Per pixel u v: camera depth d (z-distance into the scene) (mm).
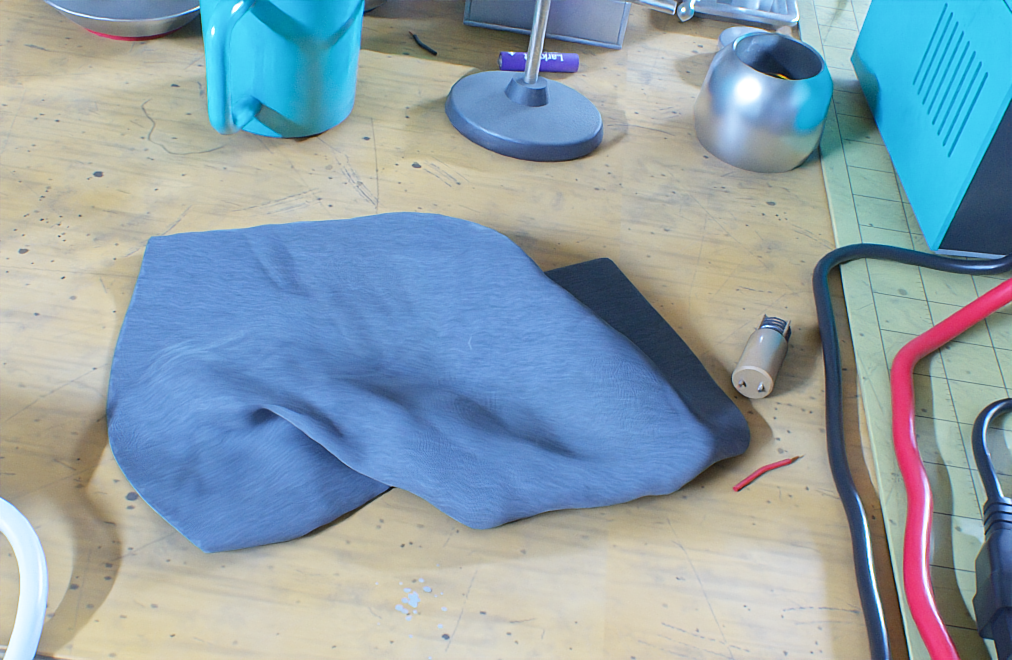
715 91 591
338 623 383
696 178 592
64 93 579
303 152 568
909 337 518
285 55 537
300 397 427
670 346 497
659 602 404
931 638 393
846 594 416
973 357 514
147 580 386
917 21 593
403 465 413
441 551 408
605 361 446
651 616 399
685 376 484
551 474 415
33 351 453
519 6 665
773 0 739
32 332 460
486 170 575
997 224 545
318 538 406
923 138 574
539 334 455
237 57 541
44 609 364
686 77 664
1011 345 523
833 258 544
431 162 574
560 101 599
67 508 402
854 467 461
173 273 487
